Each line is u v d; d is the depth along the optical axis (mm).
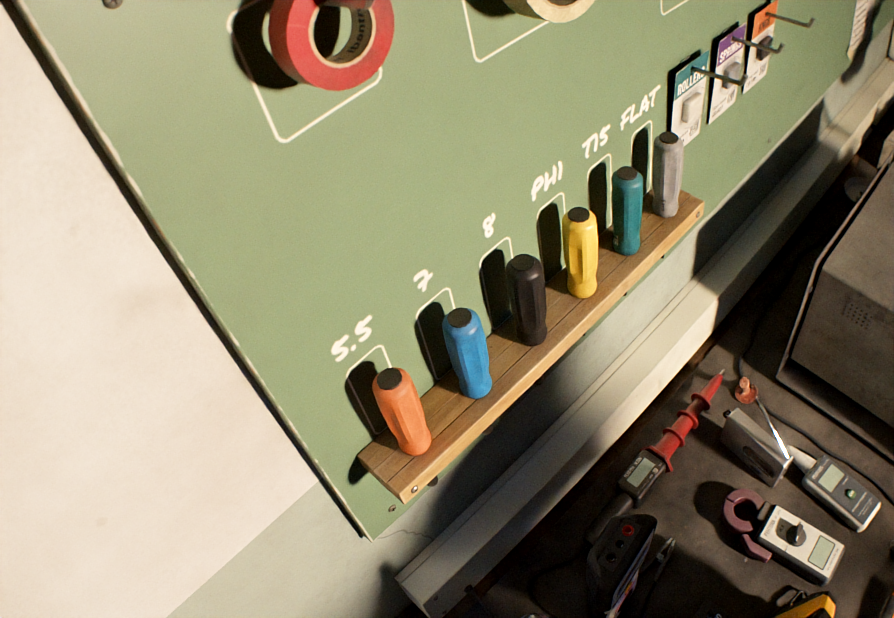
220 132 343
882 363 769
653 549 896
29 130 285
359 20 320
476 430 608
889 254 736
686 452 959
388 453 605
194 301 420
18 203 303
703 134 719
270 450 555
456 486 829
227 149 353
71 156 309
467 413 607
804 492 871
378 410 597
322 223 432
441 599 864
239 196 378
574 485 985
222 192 368
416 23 380
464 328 532
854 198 1116
